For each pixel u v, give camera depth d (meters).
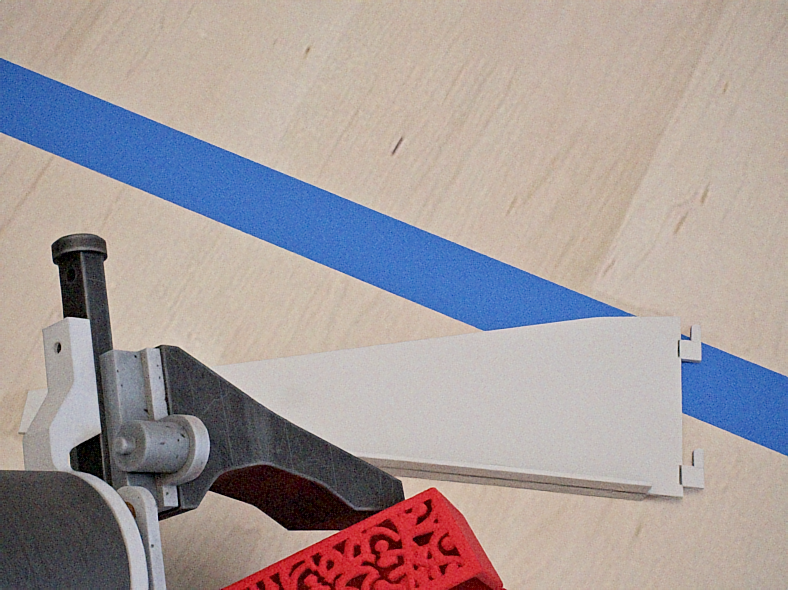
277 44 0.575
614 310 0.537
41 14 0.574
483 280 0.539
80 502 0.309
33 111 0.557
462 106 0.568
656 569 0.501
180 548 0.495
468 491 0.508
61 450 0.333
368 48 0.576
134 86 0.564
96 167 0.549
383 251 0.542
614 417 0.514
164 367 0.353
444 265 0.541
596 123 0.568
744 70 0.581
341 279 0.537
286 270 0.537
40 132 0.554
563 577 0.498
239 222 0.543
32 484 0.307
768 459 0.518
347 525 0.405
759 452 0.519
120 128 0.556
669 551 0.503
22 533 0.292
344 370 0.516
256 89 0.566
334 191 0.551
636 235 0.550
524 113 0.568
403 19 0.582
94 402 0.344
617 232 0.550
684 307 0.539
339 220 0.546
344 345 0.527
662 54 0.582
